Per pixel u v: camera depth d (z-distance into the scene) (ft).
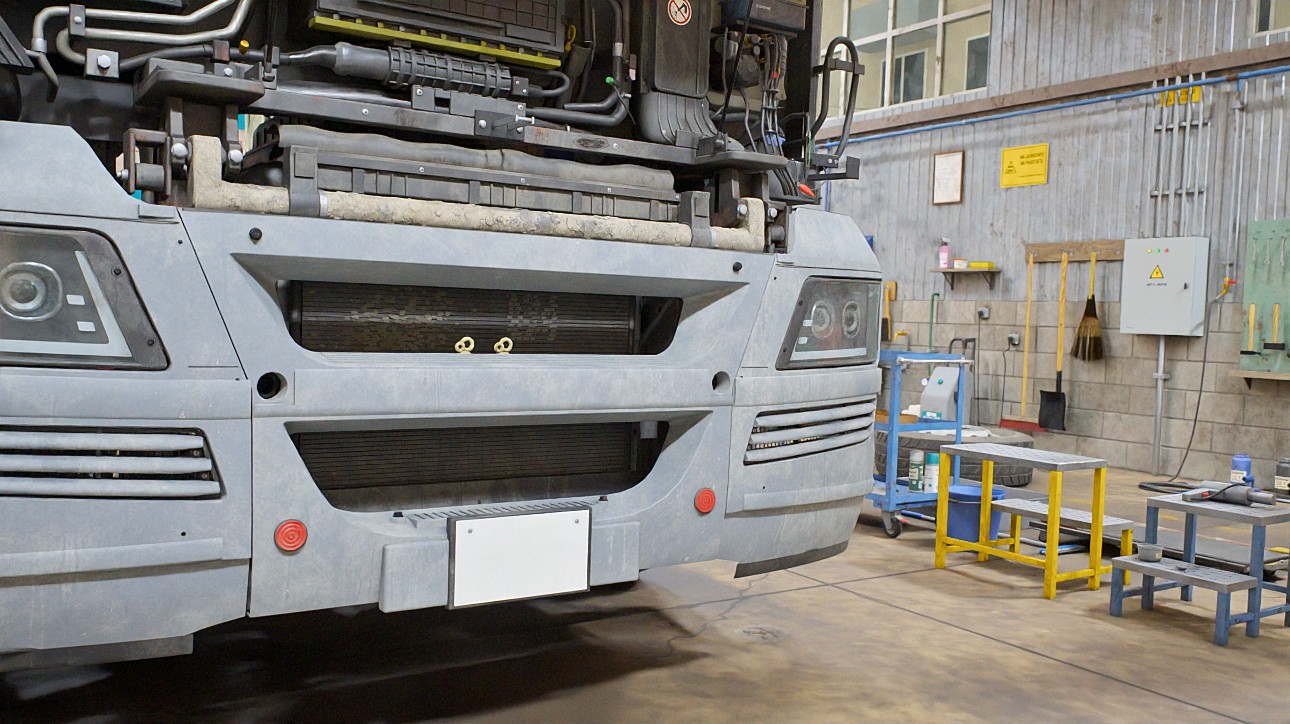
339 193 6.665
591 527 7.656
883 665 10.094
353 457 7.493
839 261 9.101
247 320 6.300
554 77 8.200
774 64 8.975
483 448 8.040
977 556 15.014
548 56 7.928
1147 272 23.838
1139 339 24.595
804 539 9.188
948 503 15.401
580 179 8.067
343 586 6.784
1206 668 10.332
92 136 6.910
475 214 7.133
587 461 8.551
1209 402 23.236
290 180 6.461
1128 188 24.838
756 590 12.726
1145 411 24.477
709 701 8.995
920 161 30.135
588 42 8.513
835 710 8.885
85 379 5.900
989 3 28.499
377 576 6.896
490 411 7.194
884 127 30.985
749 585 12.948
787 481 8.772
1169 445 24.000
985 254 28.234
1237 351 22.731
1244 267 22.603
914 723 8.654
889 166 31.093
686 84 8.696
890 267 31.074
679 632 10.931
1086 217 25.754
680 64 8.651
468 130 7.543
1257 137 22.369
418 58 7.373
